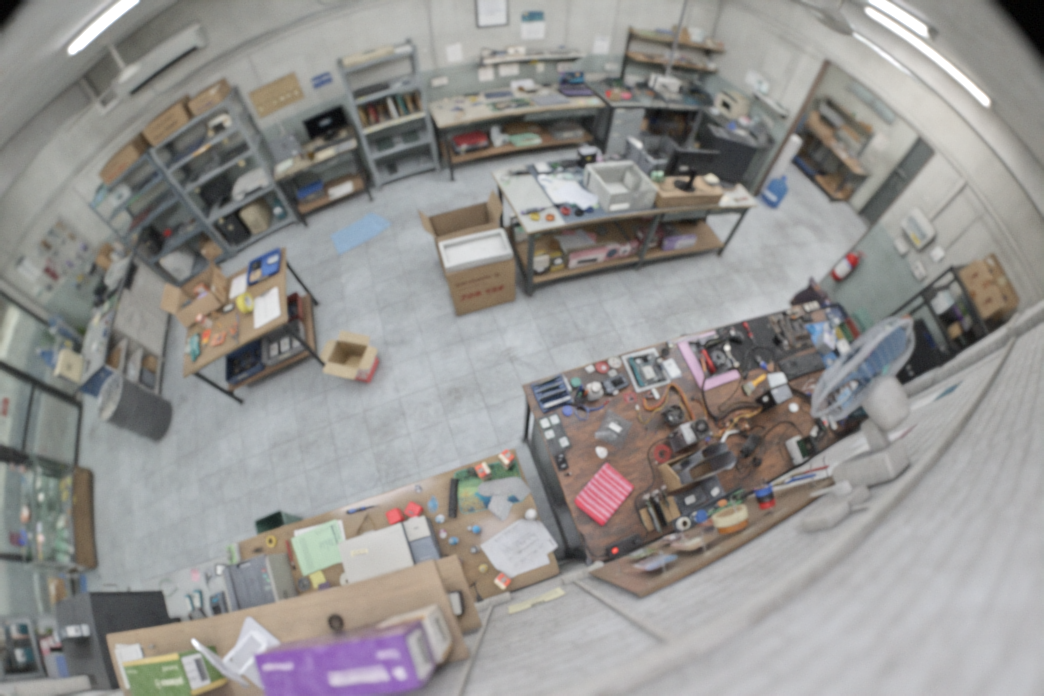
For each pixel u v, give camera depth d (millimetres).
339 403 2737
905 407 489
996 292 794
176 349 2974
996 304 802
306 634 733
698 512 1290
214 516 2502
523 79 2844
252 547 1709
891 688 135
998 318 915
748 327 1813
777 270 3091
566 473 1607
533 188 2325
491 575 1678
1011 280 788
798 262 3143
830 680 197
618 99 2781
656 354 1756
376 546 1562
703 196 2204
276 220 3244
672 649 397
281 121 2369
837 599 312
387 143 3039
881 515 413
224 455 2642
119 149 1426
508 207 3270
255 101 2000
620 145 3420
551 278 2816
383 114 2724
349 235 3232
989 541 155
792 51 1569
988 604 106
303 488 2563
